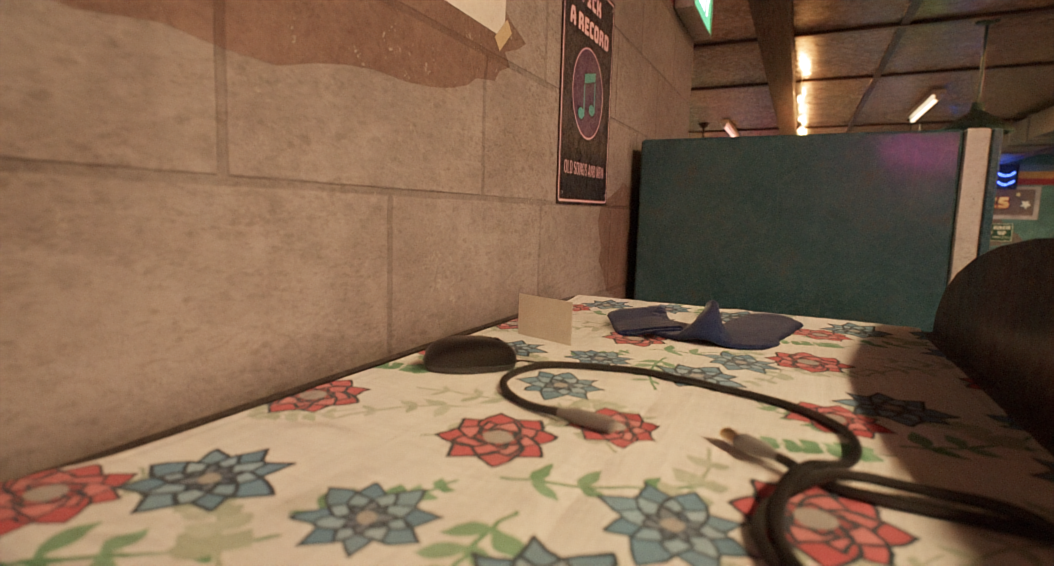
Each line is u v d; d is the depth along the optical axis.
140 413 0.397
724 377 0.538
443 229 0.717
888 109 5.641
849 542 0.269
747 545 0.264
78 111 0.349
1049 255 0.453
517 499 0.297
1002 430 0.421
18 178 0.325
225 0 0.430
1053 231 8.777
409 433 0.384
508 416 0.421
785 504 0.286
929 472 0.347
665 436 0.388
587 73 1.126
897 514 0.296
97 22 0.355
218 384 0.450
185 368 0.424
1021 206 8.929
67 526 0.254
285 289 0.502
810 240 1.266
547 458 0.348
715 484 0.324
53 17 0.334
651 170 1.419
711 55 3.940
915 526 0.285
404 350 0.663
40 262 0.338
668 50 1.742
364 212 0.585
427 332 0.703
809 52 3.802
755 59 4.007
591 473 0.333
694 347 0.662
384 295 0.623
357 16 0.554
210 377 0.443
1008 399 0.502
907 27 3.199
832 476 0.313
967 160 1.125
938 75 4.295
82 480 0.302
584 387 0.497
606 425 0.384
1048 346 0.441
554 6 0.966
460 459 0.347
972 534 0.279
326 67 0.524
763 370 0.570
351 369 0.536
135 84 0.378
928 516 0.293
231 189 0.447
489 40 0.782
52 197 0.341
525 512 0.285
